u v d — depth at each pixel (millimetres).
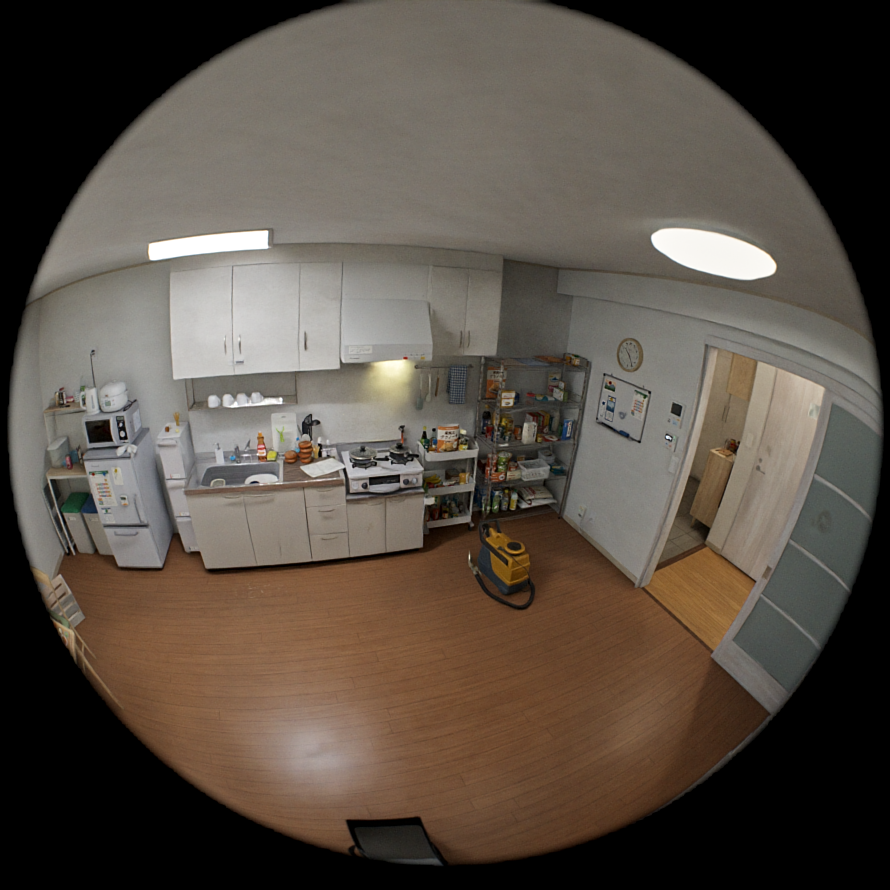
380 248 2540
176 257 2046
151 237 1239
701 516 3628
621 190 686
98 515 2406
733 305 1857
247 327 2389
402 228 1712
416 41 233
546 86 313
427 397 3382
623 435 3078
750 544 2931
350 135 515
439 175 775
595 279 3002
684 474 2587
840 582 1127
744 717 1416
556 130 446
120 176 406
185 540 2812
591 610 2724
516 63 268
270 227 1535
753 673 1666
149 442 2679
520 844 951
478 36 218
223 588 2603
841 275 494
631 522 3073
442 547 3439
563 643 2422
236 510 2609
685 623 2486
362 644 2343
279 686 1905
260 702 1756
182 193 704
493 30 203
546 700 1972
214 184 698
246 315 2359
